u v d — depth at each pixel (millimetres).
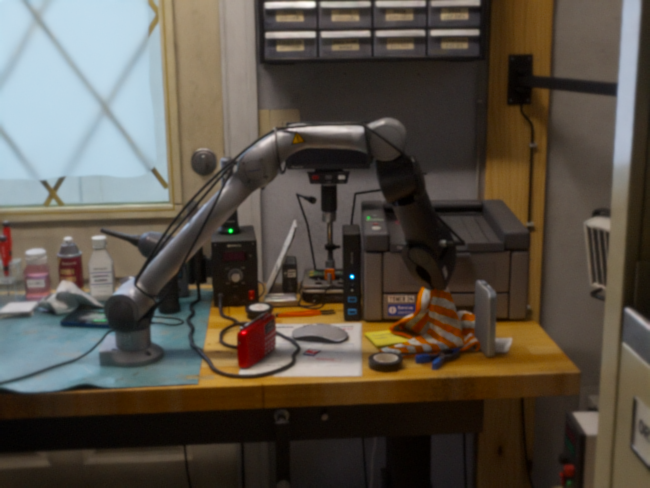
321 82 2231
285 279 2057
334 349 1729
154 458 2469
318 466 2471
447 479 2508
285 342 1770
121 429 1597
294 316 1916
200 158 2274
